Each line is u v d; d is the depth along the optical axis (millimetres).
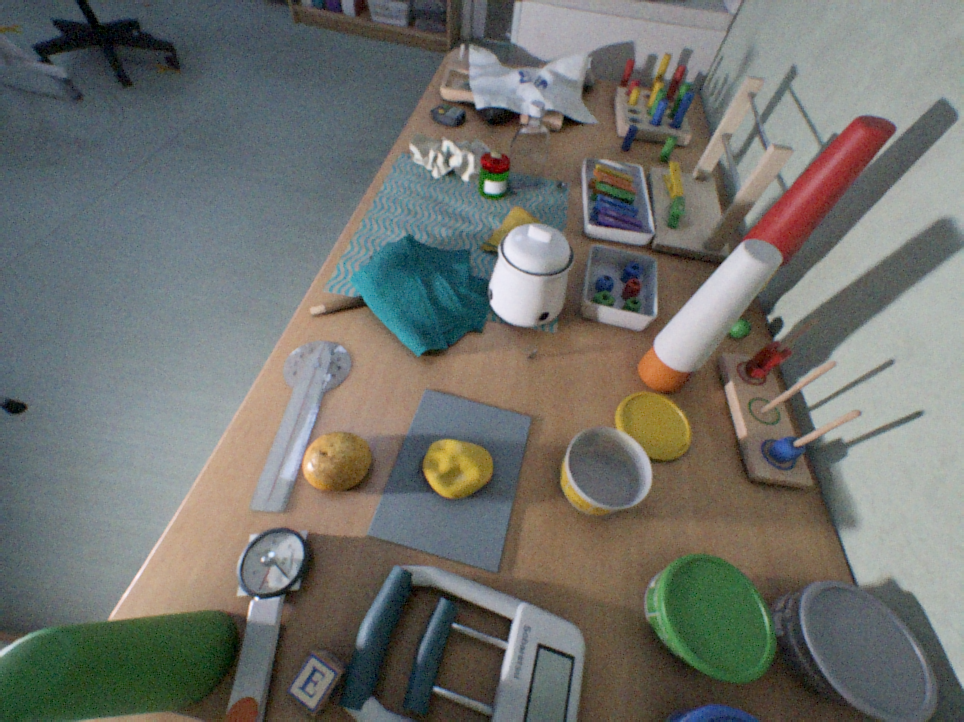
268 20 3025
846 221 571
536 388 565
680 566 395
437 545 436
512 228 743
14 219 1666
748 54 957
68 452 1181
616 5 1079
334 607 398
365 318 606
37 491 1119
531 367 584
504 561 436
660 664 398
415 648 386
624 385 582
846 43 655
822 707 395
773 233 556
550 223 778
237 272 1631
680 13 1075
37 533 1065
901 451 441
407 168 838
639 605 425
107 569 1032
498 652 391
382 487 468
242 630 382
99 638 250
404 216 748
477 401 544
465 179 830
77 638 239
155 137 2082
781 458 502
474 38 3262
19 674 227
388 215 746
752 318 685
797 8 808
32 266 1544
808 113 701
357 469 451
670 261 750
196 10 2962
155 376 1339
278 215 1850
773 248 415
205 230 1748
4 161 1850
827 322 566
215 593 396
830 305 567
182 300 1525
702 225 787
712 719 334
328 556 423
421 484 472
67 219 1698
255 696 343
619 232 742
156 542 1072
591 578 435
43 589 1002
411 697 346
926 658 375
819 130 665
